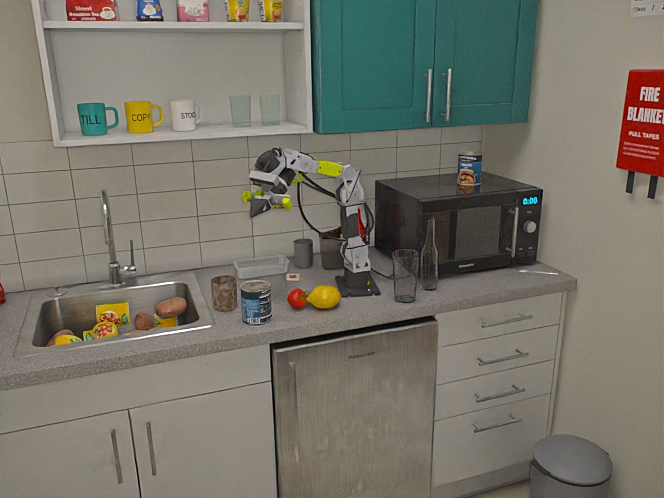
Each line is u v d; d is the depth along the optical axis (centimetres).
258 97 207.4
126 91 192.0
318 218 230.1
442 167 242.9
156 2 174.9
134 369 161.3
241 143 211.2
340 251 195.4
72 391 157.1
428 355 190.6
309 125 191.8
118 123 180.5
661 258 172.4
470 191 206.0
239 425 178.1
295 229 228.1
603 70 184.2
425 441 200.9
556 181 210.1
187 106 183.7
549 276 206.4
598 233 194.3
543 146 214.3
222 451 178.7
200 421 173.1
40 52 159.6
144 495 173.7
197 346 161.6
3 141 185.6
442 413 205.3
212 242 218.0
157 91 195.3
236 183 214.7
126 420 164.9
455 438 210.9
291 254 230.5
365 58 186.4
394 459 198.4
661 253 172.2
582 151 196.6
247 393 175.9
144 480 172.3
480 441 215.7
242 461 182.2
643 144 168.7
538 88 213.1
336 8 178.0
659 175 165.0
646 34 168.1
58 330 195.1
